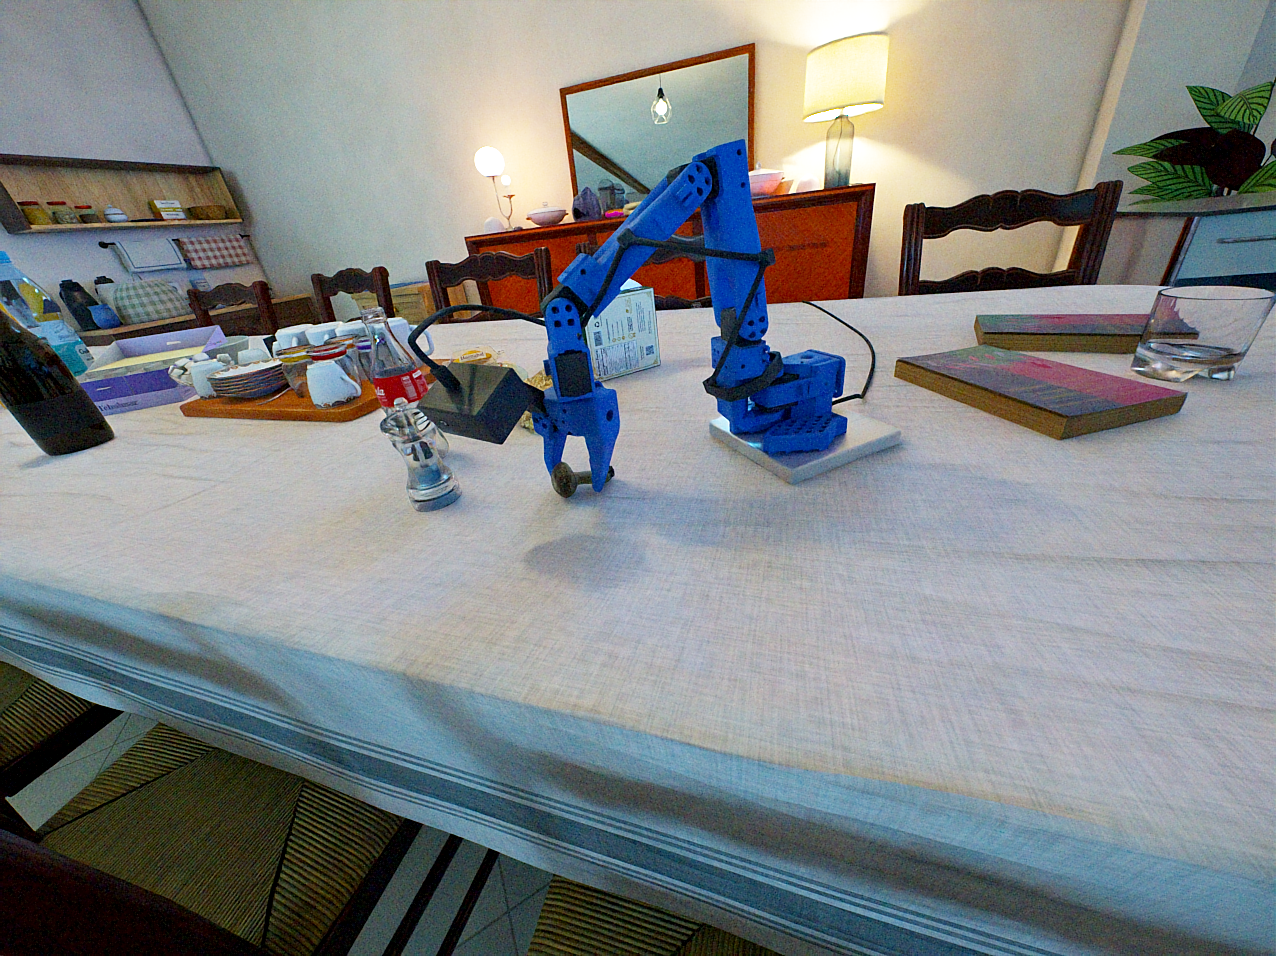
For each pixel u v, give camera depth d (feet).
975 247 7.040
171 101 9.614
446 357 3.321
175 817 1.588
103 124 8.674
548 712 0.686
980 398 1.573
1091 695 0.635
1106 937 0.637
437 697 0.786
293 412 2.323
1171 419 1.382
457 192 9.016
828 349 2.432
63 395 2.228
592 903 1.262
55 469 2.099
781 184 6.852
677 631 0.815
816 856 0.762
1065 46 5.780
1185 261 3.258
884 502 1.171
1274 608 0.768
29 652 1.867
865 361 2.190
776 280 6.707
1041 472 1.211
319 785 1.640
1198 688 0.636
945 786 0.531
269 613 0.938
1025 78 6.019
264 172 10.071
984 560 0.947
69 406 2.249
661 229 1.028
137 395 2.931
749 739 0.605
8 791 1.938
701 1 6.595
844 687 0.673
